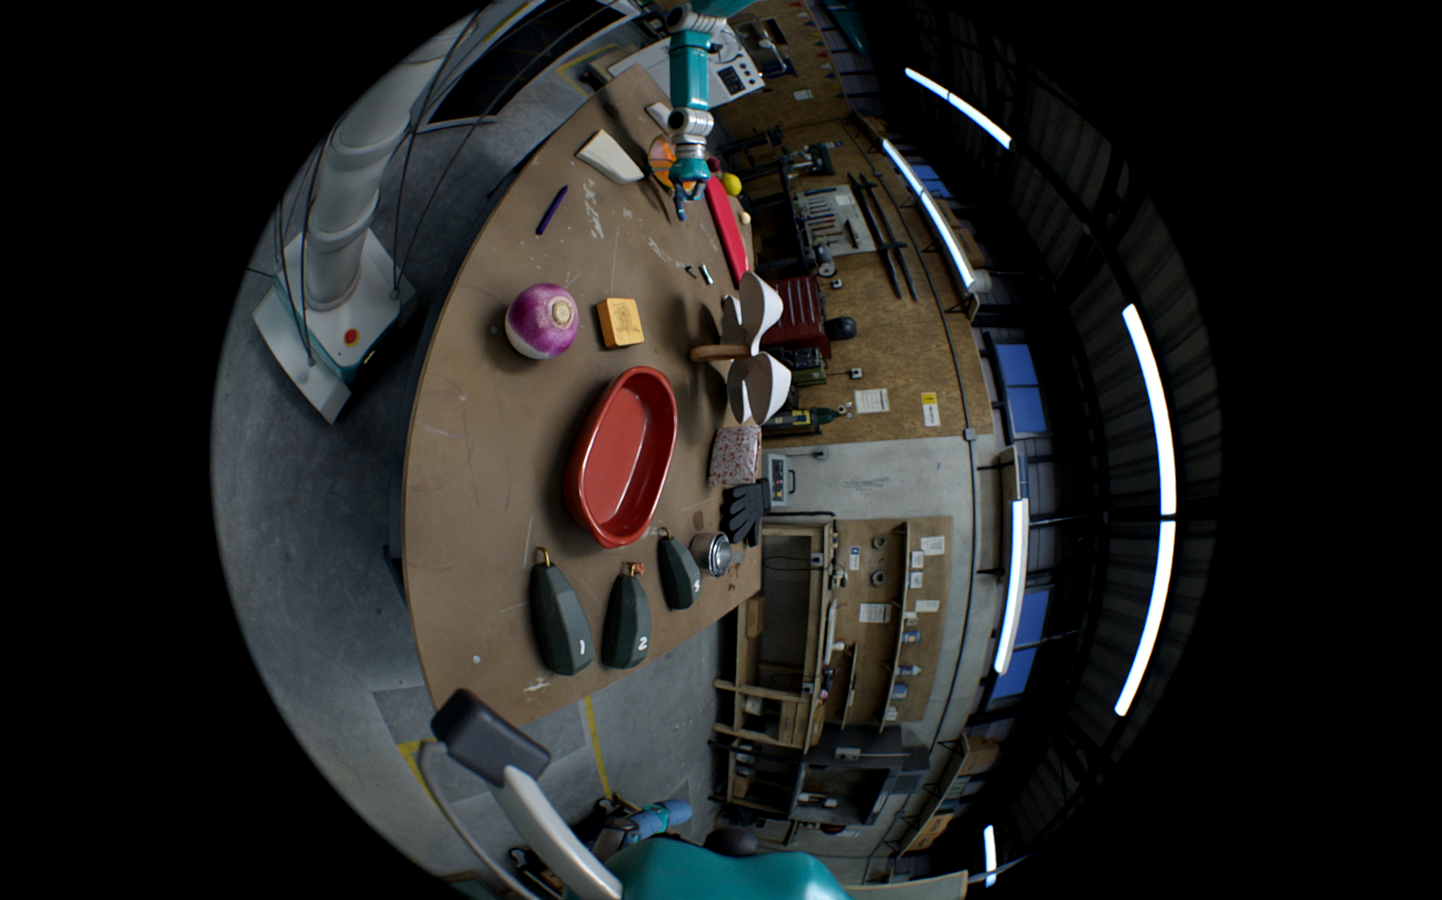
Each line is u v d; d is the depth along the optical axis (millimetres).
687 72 256
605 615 362
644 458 447
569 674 260
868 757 1537
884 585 2237
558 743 877
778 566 2686
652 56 818
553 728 889
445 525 199
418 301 544
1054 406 1692
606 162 340
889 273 2565
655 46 722
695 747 1843
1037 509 1759
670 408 455
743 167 3708
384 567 504
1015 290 1972
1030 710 1191
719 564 594
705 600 606
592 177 341
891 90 2027
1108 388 1110
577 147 297
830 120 3095
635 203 445
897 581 2194
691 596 476
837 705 2163
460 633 188
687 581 469
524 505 280
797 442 2788
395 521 464
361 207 124
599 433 380
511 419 271
